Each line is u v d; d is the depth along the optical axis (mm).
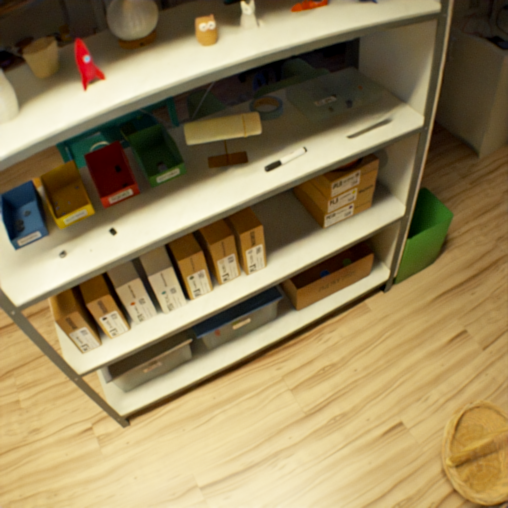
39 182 1580
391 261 1869
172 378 1689
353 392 1706
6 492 1502
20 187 1155
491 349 1739
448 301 1916
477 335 1791
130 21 866
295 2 1027
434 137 2643
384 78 1390
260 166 1205
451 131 2653
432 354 1766
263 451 1591
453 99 2448
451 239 2133
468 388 1647
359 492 1450
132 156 1289
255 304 1674
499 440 1464
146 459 1599
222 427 1666
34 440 1657
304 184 1561
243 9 898
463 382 1667
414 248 1815
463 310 1878
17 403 1770
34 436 1669
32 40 3487
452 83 2392
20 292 1008
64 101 819
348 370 1769
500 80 2058
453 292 1942
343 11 973
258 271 1482
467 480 1395
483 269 2001
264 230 1591
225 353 1740
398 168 1550
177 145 1299
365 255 1860
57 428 1692
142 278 1506
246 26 926
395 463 1502
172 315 1404
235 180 1179
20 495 1496
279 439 1616
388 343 1824
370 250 1799
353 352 1817
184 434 1658
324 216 1519
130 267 1273
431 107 1233
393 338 1836
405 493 1422
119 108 797
